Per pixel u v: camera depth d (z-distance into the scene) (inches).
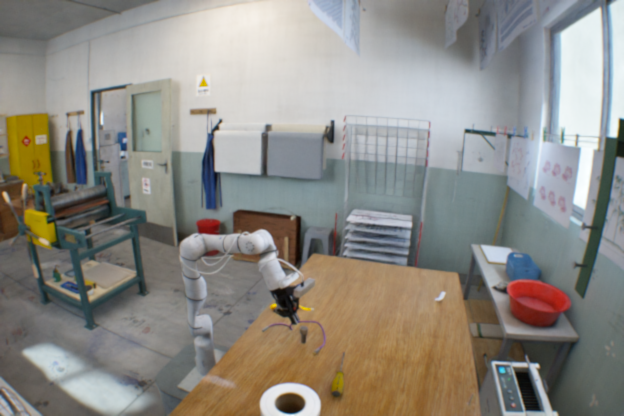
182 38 137.26
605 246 37.80
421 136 117.61
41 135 166.67
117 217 100.58
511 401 39.40
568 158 52.98
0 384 25.98
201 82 139.39
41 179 79.65
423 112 115.24
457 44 104.85
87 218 96.84
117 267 111.92
